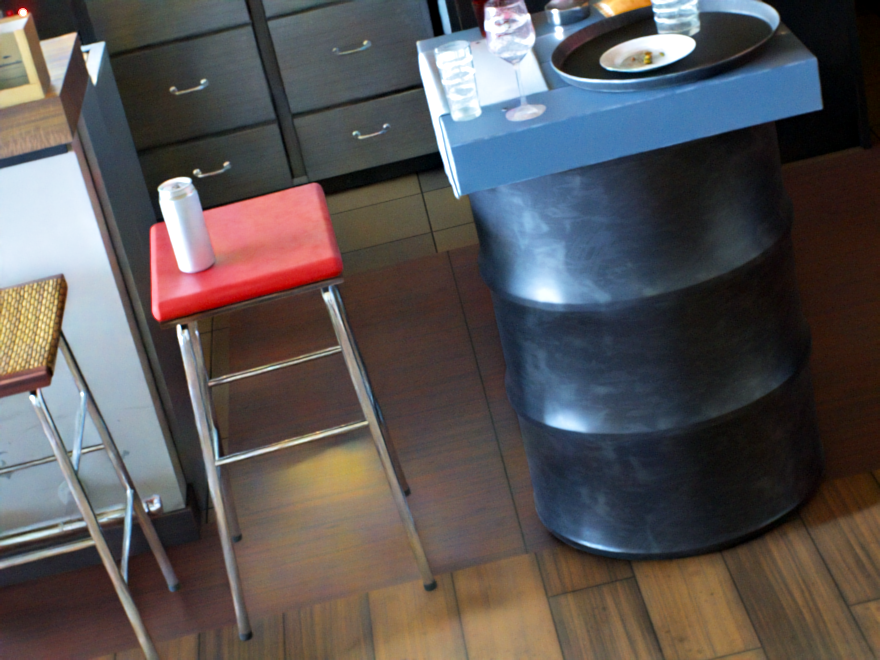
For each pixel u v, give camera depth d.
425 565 3.573
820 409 3.881
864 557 3.387
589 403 3.409
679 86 3.123
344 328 3.385
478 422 4.145
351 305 4.847
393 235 5.205
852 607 3.264
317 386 4.473
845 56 4.919
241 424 4.382
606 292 3.282
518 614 3.460
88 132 3.692
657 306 3.281
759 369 3.405
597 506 3.516
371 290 4.904
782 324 3.433
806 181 4.929
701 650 3.247
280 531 3.910
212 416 3.776
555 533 3.653
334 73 5.373
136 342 3.804
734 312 3.336
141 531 3.927
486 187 3.141
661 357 3.330
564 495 3.568
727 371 3.368
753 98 3.124
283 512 3.977
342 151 5.470
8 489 3.873
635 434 3.392
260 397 4.486
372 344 4.614
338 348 3.761
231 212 3.600
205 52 5.313
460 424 4.155
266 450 3.448
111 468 3.876
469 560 3.657
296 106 5.402
